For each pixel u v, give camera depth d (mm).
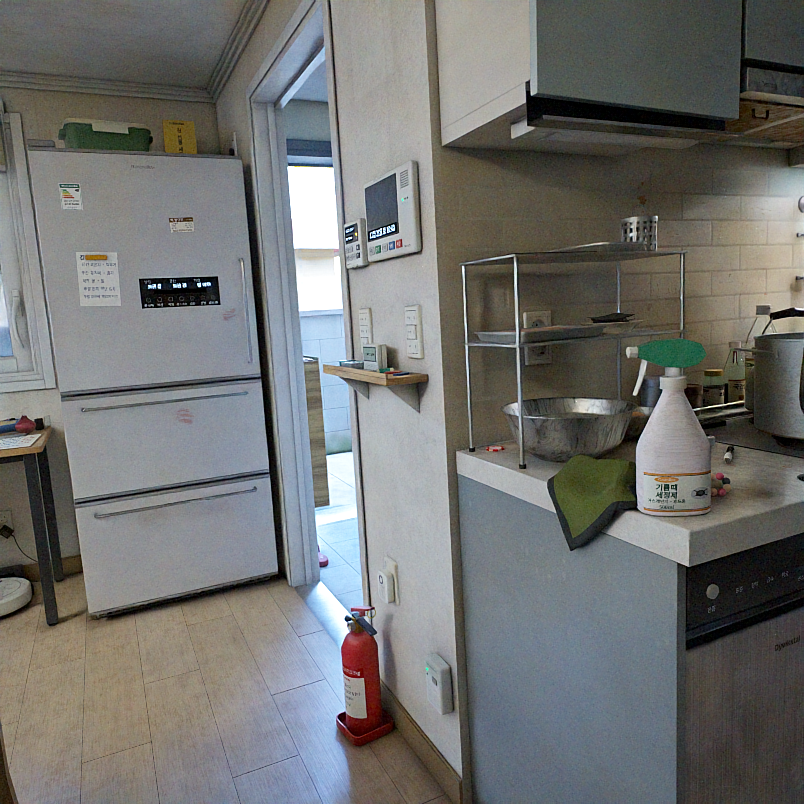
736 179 1694
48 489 2987
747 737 991
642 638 955
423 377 1433
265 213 2616
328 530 3552
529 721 1260
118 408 2468
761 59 1219
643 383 1558
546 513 1135
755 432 1439
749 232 1735
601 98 1070
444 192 1337
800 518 952
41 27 2408
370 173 1603
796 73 1315
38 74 2844
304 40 2004
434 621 1554
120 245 2452
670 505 910
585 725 1101
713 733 955
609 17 1060
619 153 1482
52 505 3001
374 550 1872
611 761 1050
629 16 1077
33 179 2310
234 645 2361
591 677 1072
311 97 3358
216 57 2776
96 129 2609
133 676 2192
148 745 1829
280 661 2233
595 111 1119
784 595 1052
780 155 1756
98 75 2899
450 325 1375
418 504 1562
